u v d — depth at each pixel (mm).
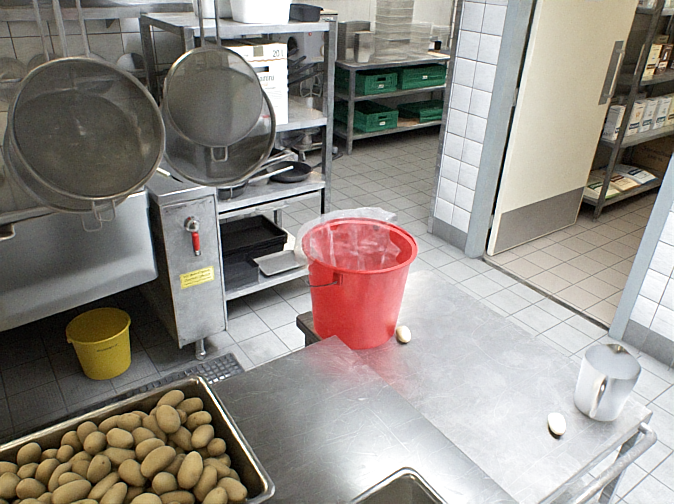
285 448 976
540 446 1115
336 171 4882
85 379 2433
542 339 2814
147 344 2663
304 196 2740
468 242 3527
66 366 2503
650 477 2077
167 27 2183
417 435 1014
